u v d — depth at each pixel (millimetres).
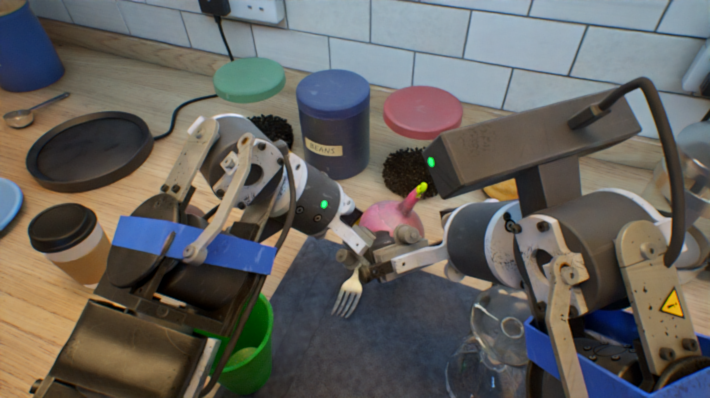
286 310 505
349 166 644
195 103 810
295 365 461
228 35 793
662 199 619
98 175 657
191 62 867
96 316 250
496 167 214
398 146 712
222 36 751
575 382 189
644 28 541
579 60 594
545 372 244
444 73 682
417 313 499
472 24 614
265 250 304
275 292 522
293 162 352
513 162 217
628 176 652
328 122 579
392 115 553
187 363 252
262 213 334
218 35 802
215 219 261
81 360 241
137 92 839
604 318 262
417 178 659
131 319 252
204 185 658
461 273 314
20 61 803
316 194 350
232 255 284
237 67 645
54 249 458
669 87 576
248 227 327
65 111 799
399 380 448
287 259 560
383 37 679
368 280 300
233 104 805
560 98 640
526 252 233
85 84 862
